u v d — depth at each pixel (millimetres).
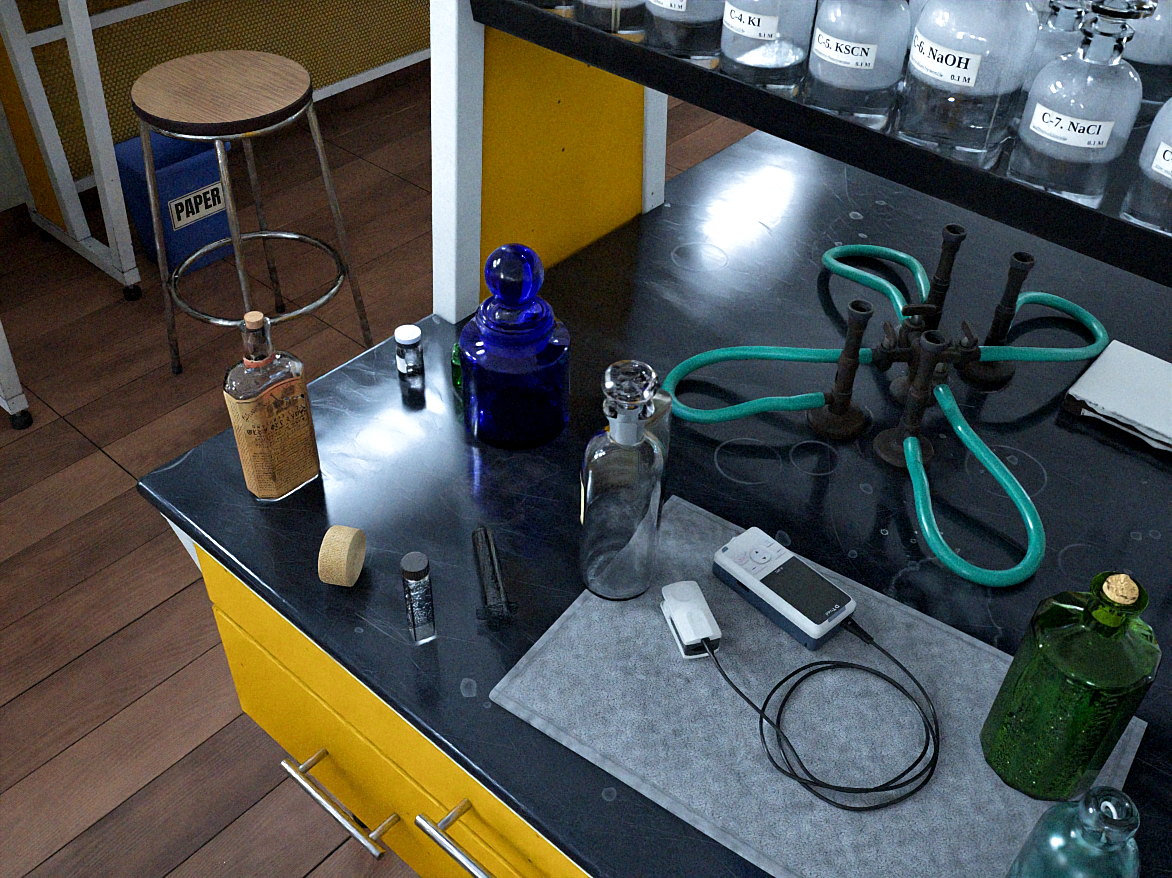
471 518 1054
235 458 1107
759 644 946
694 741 873
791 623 942
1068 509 1086
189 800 1717
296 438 1040
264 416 997
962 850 810
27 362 2518
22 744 1782
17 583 2032
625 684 911
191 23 3002
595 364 1239
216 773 1753
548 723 881
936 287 1234
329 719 1097
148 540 2121
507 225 1293
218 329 2633
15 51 2447
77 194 2693
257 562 1005
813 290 1363
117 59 2643
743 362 1249
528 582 996
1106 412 1168
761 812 828
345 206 3077
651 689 908
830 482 1106
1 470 2252
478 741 872
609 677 916
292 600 973
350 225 3002
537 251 1360
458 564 1010
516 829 911
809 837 814
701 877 793
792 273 1390
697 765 857
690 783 845
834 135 880
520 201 1291
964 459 1137
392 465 1106
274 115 2024
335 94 3475
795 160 1616
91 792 1722
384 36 3521
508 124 1215
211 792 1728
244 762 1769
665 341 1275
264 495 1057
